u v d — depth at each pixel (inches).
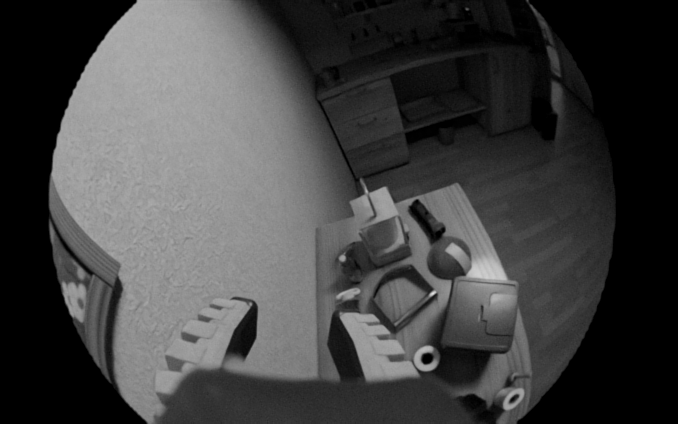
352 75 55.14
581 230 33.62
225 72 16.59
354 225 24.72
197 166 11.51
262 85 24.05
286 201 21.72
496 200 53.39
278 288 15.70
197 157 11.66
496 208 52.03
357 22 58.17
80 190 4.34
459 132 76.09
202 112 12.83
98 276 4.08
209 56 14.48
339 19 49.40
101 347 2.78
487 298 10.85
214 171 12.88
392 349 2.72
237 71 18.79
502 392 8.31
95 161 5.21
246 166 16.63
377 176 78.46
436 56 45.91
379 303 18.16
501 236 46.96
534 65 47.30
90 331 2.63
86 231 4.44
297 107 36.14
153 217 7.93
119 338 4.30
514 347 10.82
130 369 3.94
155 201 8.23
